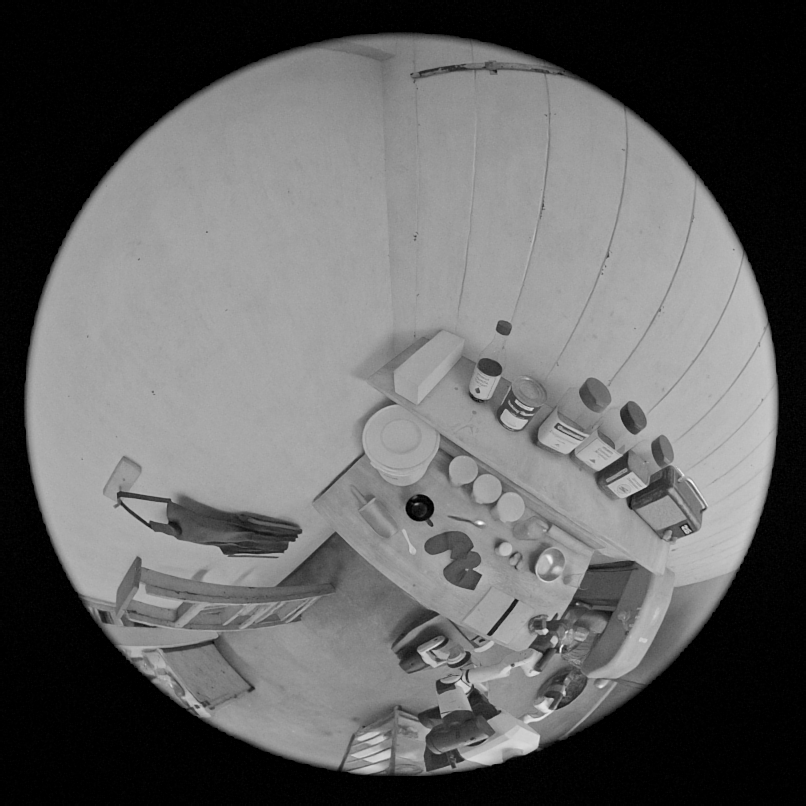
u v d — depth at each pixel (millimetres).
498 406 502
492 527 811
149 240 94
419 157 256
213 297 258
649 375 245
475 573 688
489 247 351
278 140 126
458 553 746
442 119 150
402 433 813
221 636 671
